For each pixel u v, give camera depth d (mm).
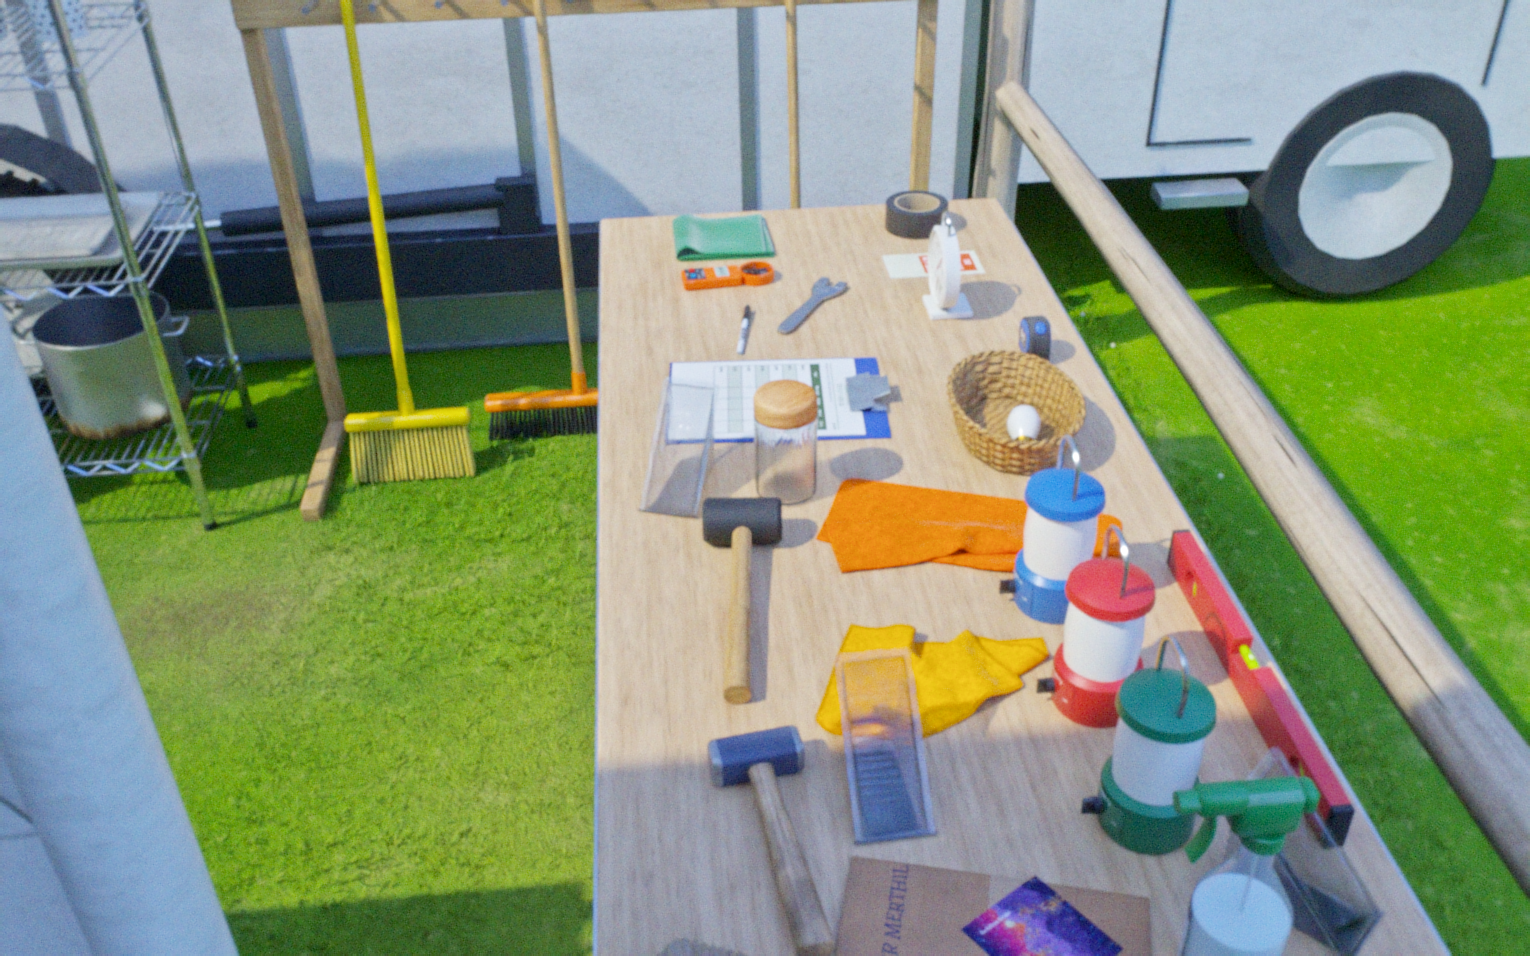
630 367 2123
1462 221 3756
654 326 2232
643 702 1509
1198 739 1241
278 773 2458
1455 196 3717
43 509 446
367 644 2743
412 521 3087
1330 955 1227
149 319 2774
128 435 3021
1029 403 2002
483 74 3334
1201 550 1633
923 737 1454
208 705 2605
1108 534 1408
